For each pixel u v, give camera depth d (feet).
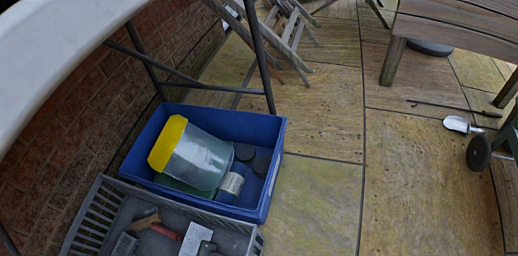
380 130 2.896
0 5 0.204
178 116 2.407
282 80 3.512
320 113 3.168
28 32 0.167
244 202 2.457
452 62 3.735
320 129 2.997
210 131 2.941
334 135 2.917
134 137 2.710
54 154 1.599
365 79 3.543
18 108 0.174
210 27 4.131
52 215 1.559
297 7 3.705
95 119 2.064
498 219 1.890
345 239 2.110
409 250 1.932
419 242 1.962
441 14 2.023
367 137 2.849
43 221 1.451
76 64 0.265
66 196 1.739
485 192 2.132
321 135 2.933
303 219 2.292
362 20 4.867
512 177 2.157
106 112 2.215
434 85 3.355
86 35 0.254
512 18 1.650
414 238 1.998
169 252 2.128
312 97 3.374
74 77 1.727
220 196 2.316
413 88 3.341
